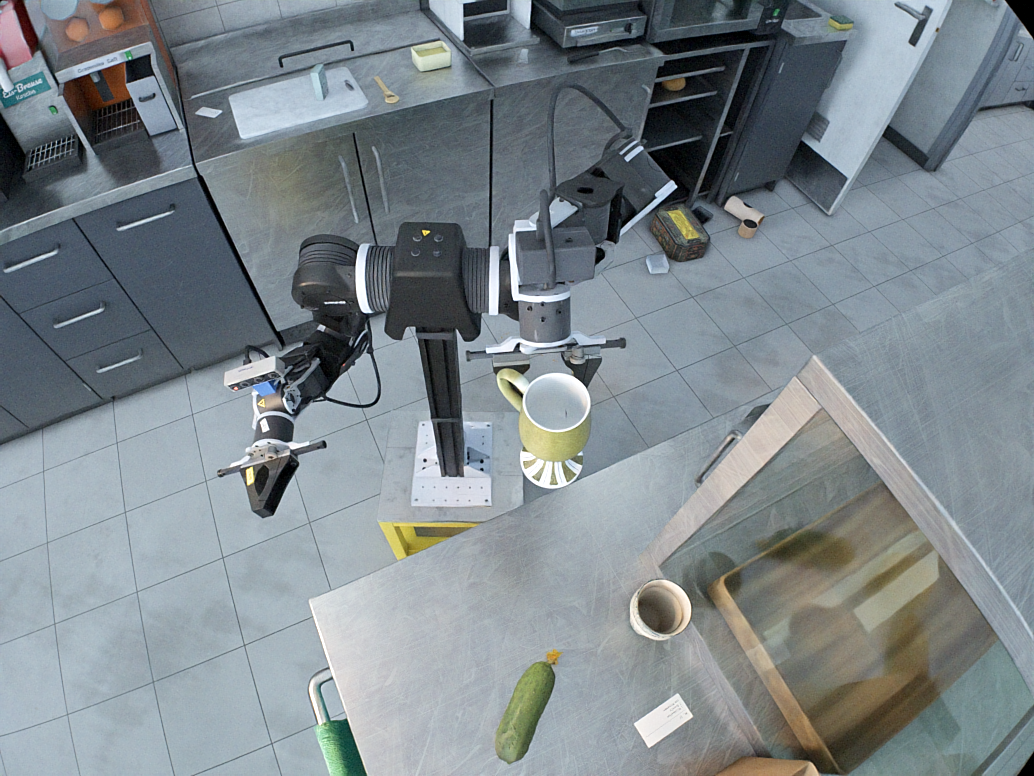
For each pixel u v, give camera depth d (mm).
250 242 1703
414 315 812
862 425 383
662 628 783
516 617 827
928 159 3005
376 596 837
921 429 373
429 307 796
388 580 850
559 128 1887
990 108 3623
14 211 1307
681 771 717
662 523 912
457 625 818
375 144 1631
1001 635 317
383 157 1679
